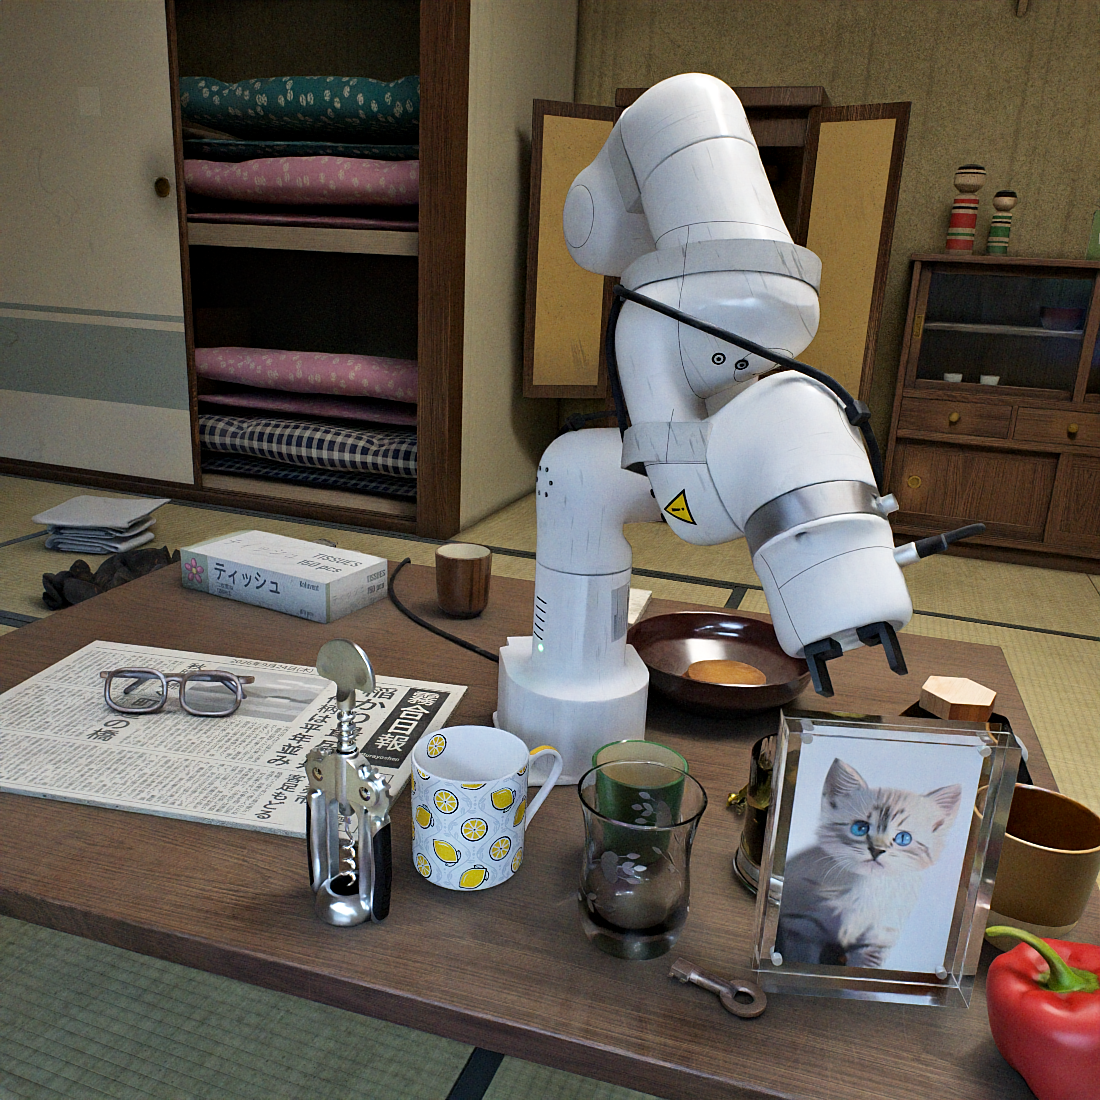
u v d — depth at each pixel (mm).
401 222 2711
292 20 3326
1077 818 621
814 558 511
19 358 2983
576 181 683
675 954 598
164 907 617
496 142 2566
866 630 502
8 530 2508
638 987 569
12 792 734
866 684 1011
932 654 1102
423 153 2359
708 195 570
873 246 2436
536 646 802
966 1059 529
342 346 3583
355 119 2617
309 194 2686
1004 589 2441
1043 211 2728
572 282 2725
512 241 2762
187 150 3183
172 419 2847
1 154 2810
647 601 1205
